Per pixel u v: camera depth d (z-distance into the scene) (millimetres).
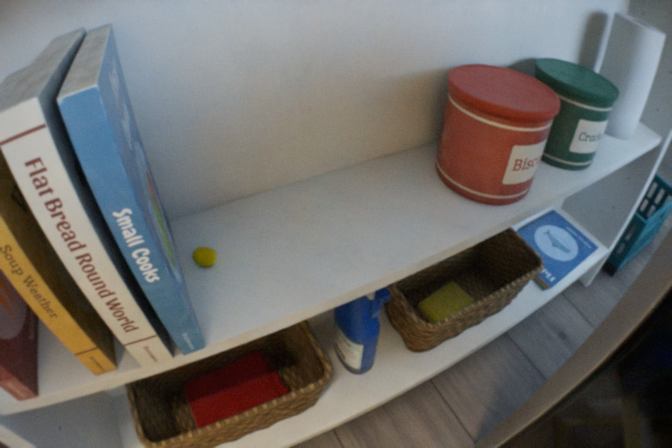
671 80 557
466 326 673
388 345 681
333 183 473
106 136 163
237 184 438
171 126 355
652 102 622
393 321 688
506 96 385
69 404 396
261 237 403
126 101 276
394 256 384
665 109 596
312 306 339
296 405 524
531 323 894
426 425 714
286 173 462
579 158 489
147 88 319
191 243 394
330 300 347
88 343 244
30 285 191
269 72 371
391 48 419
